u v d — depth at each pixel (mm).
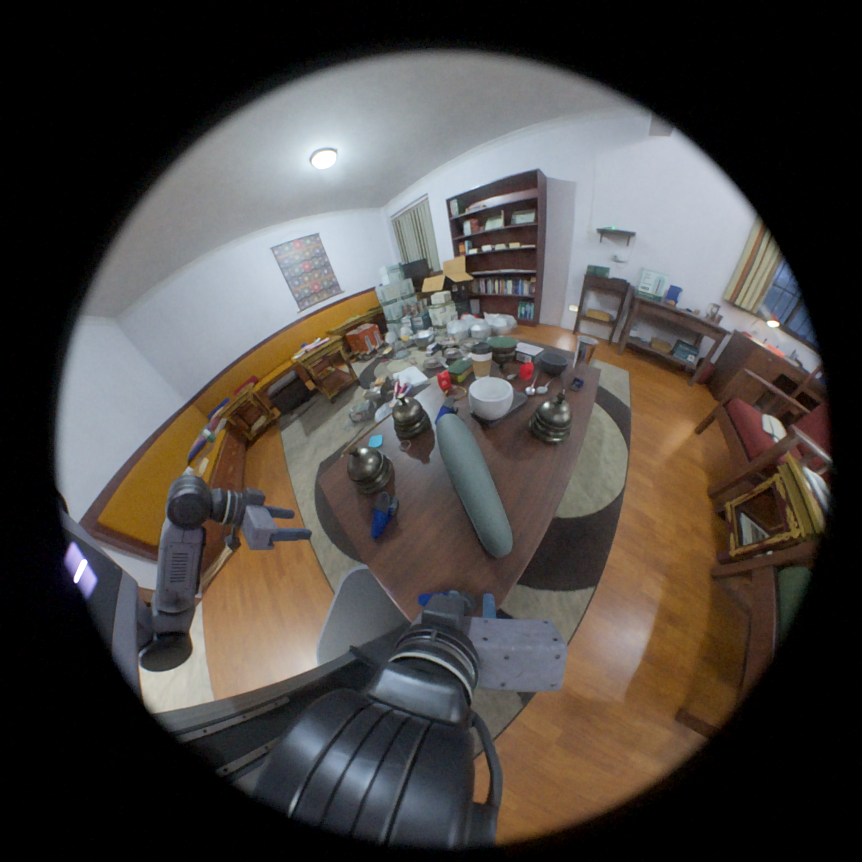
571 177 702
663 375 1208
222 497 178
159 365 925
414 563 253
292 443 1500
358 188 1292
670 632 265
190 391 1477
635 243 834
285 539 242
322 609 612
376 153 728
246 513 205
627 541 561
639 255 892
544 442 349
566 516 711
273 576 720
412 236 2521
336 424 1513
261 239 1256
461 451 284
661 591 378
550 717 246
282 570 744
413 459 384
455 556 251
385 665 65
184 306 920
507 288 2214
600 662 320
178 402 1280
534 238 1528
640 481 700
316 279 2293
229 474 1123
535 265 1813
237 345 1861
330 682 196
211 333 1435
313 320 2634
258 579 705
